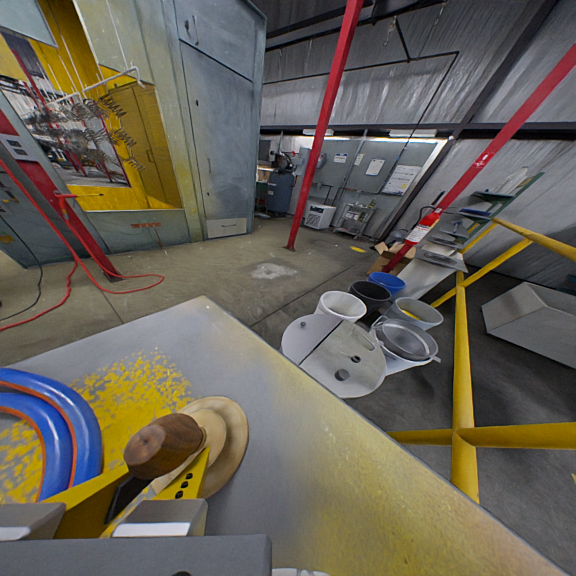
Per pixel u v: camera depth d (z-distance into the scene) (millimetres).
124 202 2809
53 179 1294
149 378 202
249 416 184
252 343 262
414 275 1534
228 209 2439
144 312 1232
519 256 2755
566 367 1318
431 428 854
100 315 1159
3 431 151
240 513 131
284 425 181
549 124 2000
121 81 1758
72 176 5707
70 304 1204
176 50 1303
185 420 82
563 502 693
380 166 3114
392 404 925
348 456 167
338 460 164
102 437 155
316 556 120
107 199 2652
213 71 1488
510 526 622
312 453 165
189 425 82
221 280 1707
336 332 724
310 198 4443
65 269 1525
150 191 2720
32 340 957
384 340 886
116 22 1083
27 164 887
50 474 126
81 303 1225
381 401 931
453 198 1346
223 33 1392
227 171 2099
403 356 835
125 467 82
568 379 1234
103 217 1617
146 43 1178
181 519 50
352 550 124
